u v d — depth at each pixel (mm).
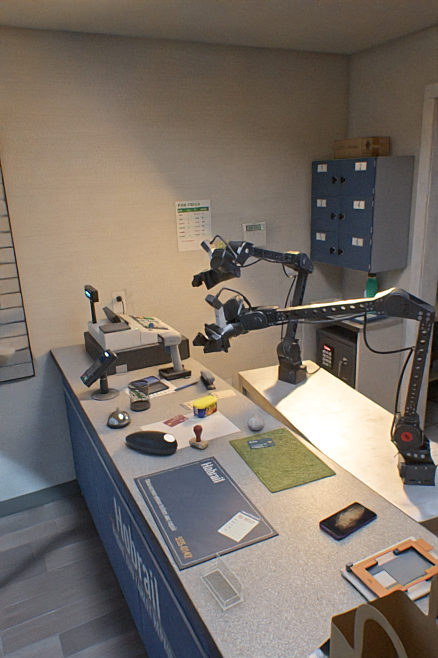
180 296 2917
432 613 685
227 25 2329
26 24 2191
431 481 1452
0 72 2238
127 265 2726
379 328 2930
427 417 3664
